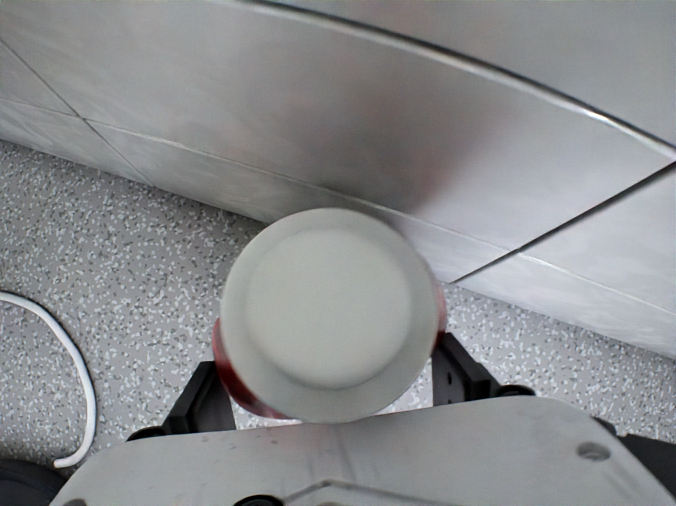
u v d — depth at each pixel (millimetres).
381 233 62
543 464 58
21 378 258
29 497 229
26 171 284
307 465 66
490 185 124
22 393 257
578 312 230
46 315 261
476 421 73
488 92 83
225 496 60
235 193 228
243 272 61
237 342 59
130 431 255
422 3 66
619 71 63
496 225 152
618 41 57
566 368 265
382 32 79
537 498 52
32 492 231
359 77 94
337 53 88
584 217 122
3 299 263
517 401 77
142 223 278
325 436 74
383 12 71
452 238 183
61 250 274
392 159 130
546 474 56
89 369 261
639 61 58
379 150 127
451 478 59
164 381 261
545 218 131
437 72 83
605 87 68
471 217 153
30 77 147
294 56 93
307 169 161
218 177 208
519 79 78
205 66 109
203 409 118
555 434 65
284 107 119
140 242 276
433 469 61
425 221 177
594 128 80
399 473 61
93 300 269
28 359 261
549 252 158
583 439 63
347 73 94
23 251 274
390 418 77
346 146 131
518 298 247
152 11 89
